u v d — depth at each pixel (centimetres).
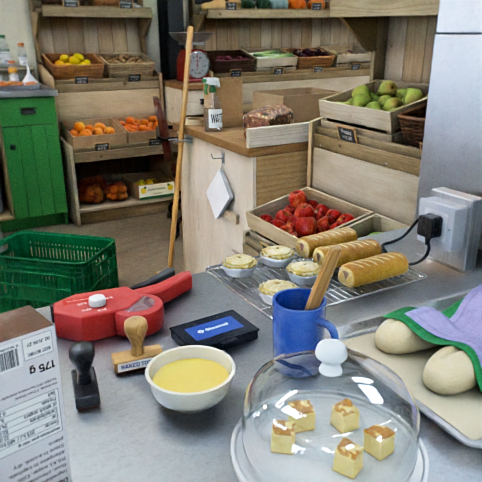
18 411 54.5
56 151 397.3
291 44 528.7
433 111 122.2
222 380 73.7
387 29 241.1
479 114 112.9
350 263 103.5
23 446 55.8
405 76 237.0
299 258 119.6
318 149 237.6
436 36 118.5
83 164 468.0
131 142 415.3
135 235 396.2
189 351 78.2
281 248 111.7
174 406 69.7
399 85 234.5
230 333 87.4
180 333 87.5
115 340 89.1
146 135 418.3
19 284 283.2
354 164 220.0
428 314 85.8
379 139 210.5
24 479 56.8
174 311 97.9
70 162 398.3
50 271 276.6
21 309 57.4
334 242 116.6
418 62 230.2
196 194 288.1
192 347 78.2
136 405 74.2
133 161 487.5
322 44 544.6
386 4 200.0
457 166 119.3
